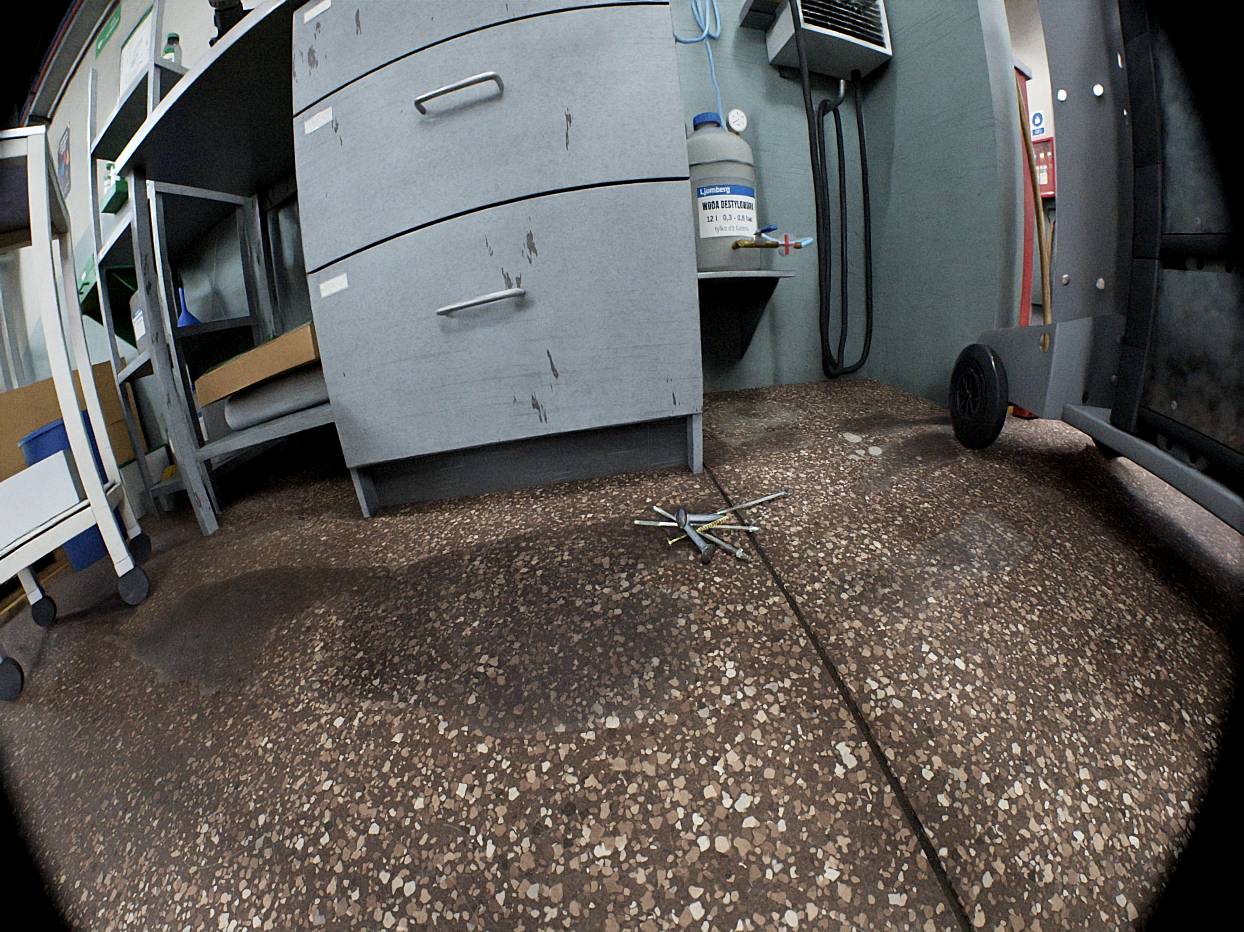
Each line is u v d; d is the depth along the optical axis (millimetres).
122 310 737
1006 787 110
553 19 360
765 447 664
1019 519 310
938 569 297
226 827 131
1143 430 155
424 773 211
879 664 233
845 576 332
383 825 172
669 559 417
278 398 653
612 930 127
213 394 559
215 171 523
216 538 587
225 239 809
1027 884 62
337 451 1095
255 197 733
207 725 200
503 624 353
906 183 717
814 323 1023
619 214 459
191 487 559
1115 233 176
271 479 959
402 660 311
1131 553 166
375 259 455
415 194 431
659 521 493
